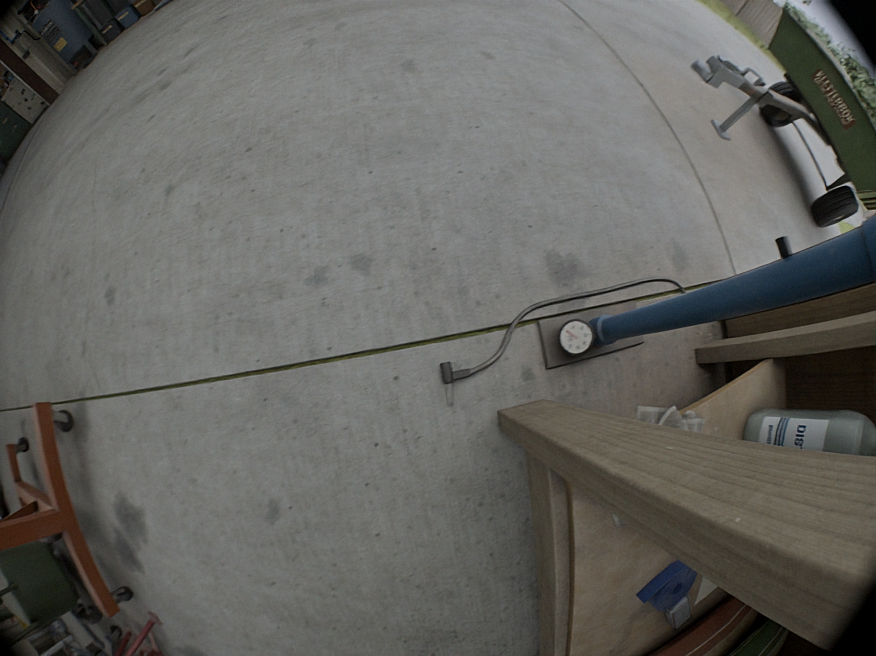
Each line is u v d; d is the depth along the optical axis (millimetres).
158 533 459
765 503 57
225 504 480
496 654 424
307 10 696
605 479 175
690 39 776
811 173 681
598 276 541
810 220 604
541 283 539
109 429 493
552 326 518
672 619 216
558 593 279
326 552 471
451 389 503
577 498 282
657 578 251
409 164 573
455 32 651
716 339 523
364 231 552
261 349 523
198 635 406
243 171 578
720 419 289
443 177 568
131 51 792
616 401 509
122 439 491
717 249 556
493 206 559
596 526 275
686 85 664
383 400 512
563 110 602
